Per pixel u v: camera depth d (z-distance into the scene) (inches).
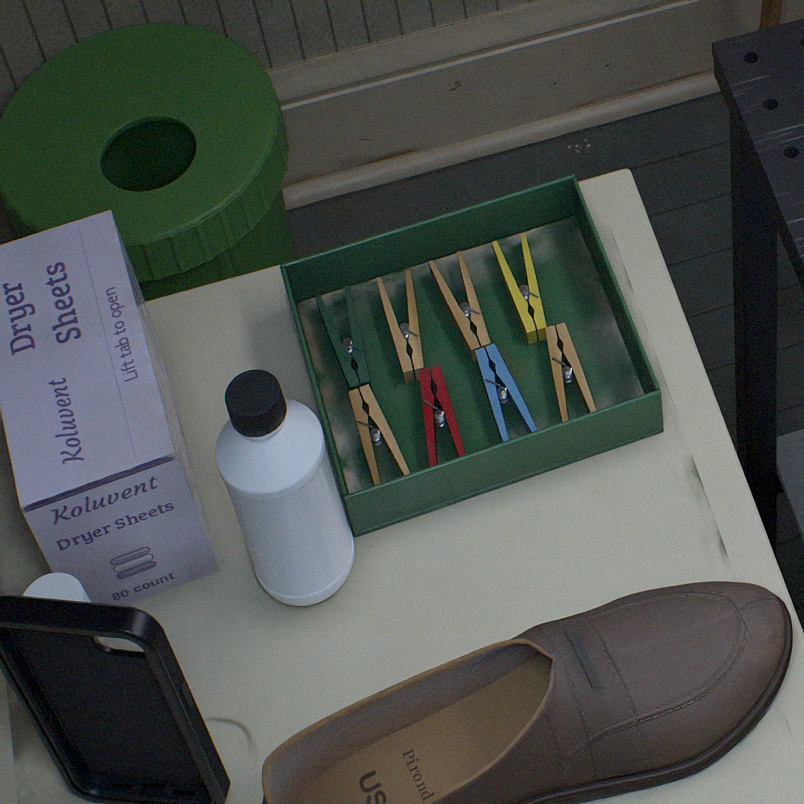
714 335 92.25
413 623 40.89
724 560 41.67
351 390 43.87
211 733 39.49
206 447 43.58
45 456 38.56
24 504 37.91
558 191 46.39
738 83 60.60
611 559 41.72
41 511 38.20
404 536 42.14
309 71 92.68
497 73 96.23
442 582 41.46
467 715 38.58
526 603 41.13
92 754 37.96
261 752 39.23
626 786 38.38
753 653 38.78
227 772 38.99
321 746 36.94
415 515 42.34
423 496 41.97
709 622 38.88
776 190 58.00
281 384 44.57
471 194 97.66
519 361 44.65
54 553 39.20
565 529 42.18
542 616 40.94
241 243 82.35
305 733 36.15
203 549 41.00
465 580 41.48
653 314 45.60
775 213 58.52
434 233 45.83
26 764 39.17
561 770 37.38
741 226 65.90
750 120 59.68
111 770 38.40
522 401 43.49
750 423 74.01
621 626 38.49
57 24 86.66
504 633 40.72
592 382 44.27
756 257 67.16
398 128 96.60
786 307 93.17
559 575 41.51
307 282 45.41
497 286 45.95
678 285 94.06
